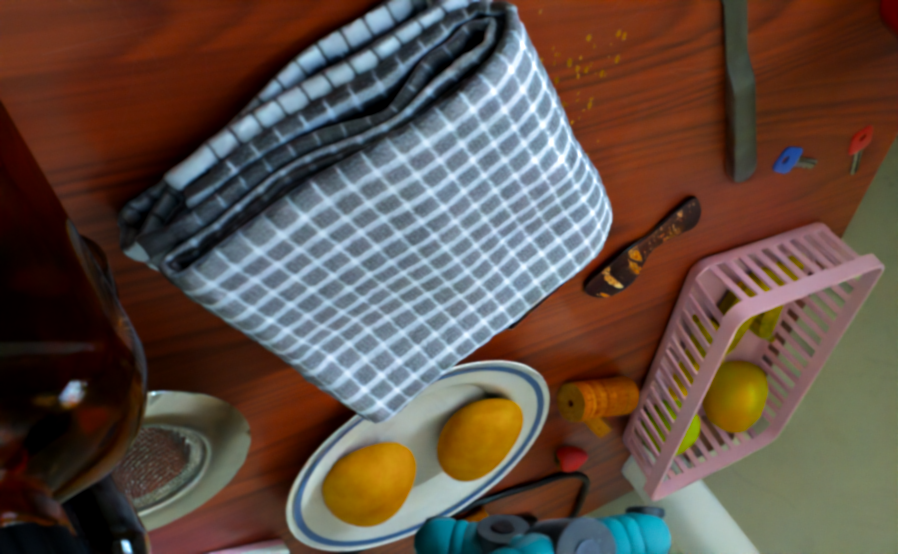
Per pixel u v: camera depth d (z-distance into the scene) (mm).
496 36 346
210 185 341
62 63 307
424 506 693
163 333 424
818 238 752
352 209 351
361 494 578
